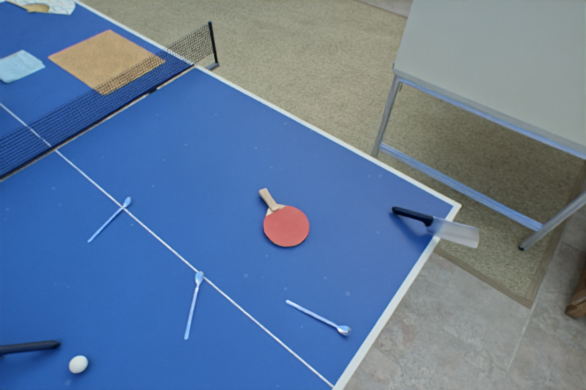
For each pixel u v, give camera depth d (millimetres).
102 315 965
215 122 1433
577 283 1722
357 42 3219
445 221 1037
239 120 1440
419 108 2666
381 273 1040
